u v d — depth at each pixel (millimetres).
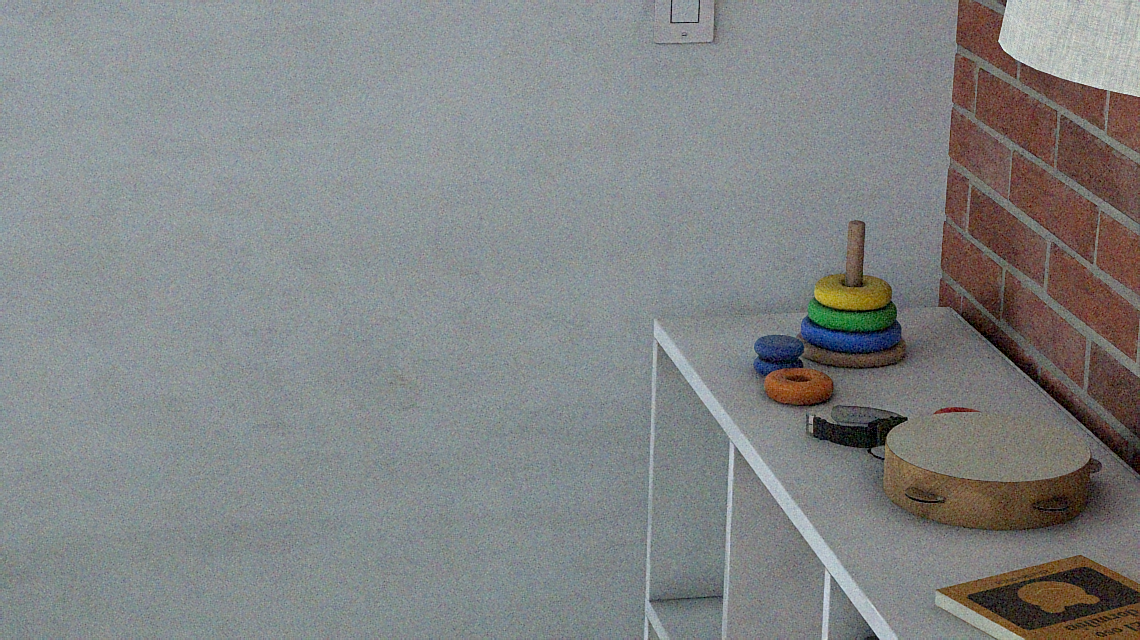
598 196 3112
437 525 3196
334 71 3006
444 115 3046
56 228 2997
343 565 3188
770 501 2766
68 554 3115
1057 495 2471
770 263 3180
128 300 3038
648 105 3091
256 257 3053
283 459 3133
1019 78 2941
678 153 3116
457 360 3138
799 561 2793
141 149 2989
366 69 3012
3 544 3096
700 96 3100
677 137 3109
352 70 3010
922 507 2489
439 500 3187
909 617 2270
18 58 2932
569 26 3044
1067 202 2815
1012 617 2239
